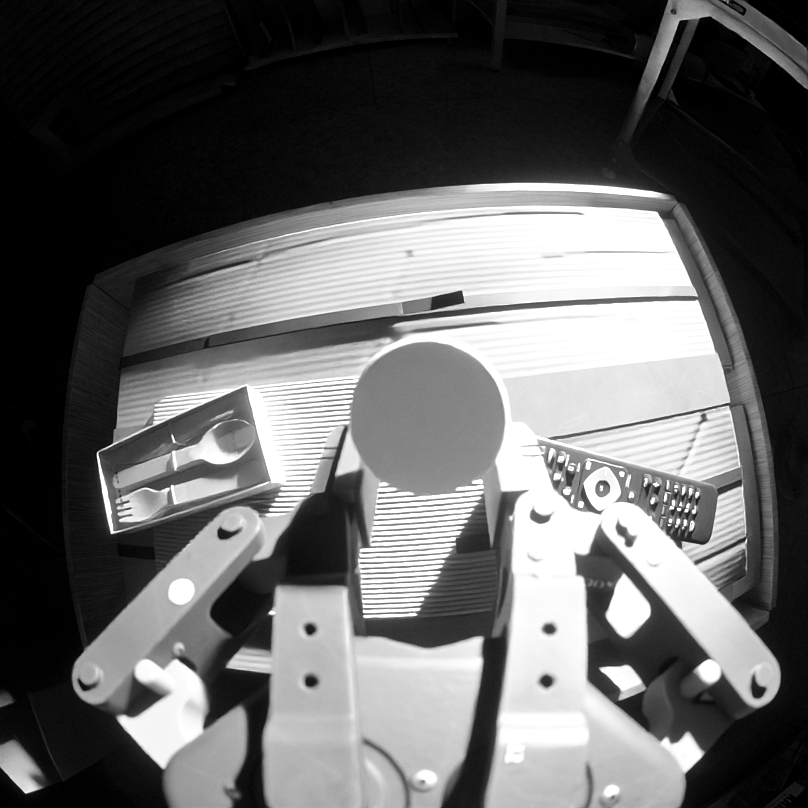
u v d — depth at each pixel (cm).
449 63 116.4
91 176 120.2
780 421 72.0
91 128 127.9
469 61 116.6
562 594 5.2
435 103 107.5
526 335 29.9
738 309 81.4
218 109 119.3
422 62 117.4
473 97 107.9
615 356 29.0
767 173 97.8
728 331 47.6
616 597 7.2
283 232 58.2
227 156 107.8
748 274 84.2
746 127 108.1
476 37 124.7
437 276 31.8
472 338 30.2
